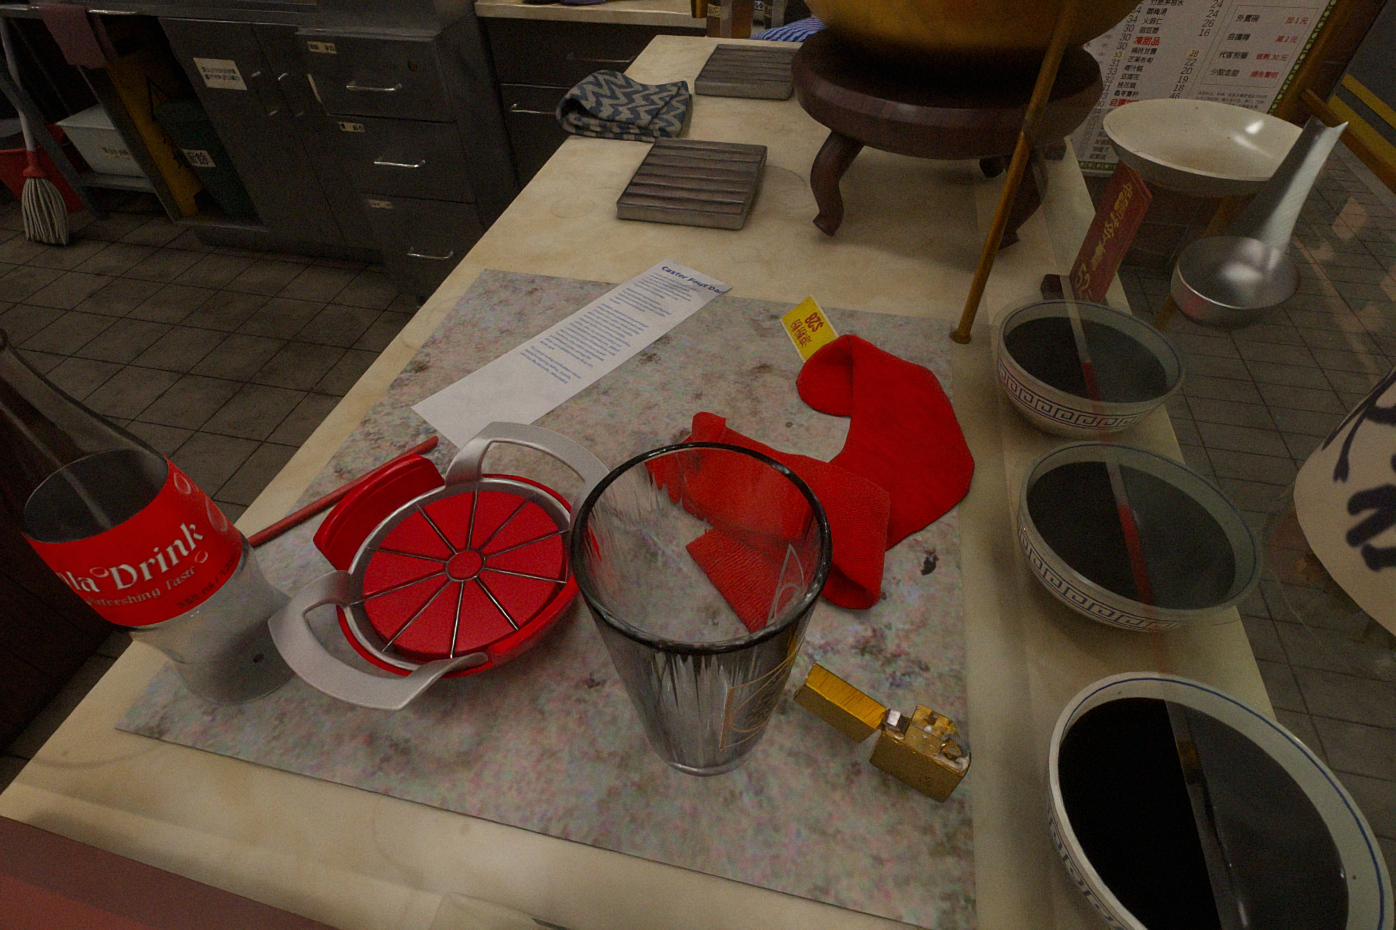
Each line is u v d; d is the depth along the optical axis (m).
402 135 1.695
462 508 0.390
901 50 0.513
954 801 0.312
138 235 2.507
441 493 0.401
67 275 2.325
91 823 0.312
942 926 0.280
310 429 1.793
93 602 0.271
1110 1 0.467
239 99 1.951
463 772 0.323
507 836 0.306
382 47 1.549
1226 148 0.364
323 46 1.576
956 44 0.486
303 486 0.451
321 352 2.017
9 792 0.322
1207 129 0.372
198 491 0.288
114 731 0.341
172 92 2.261
